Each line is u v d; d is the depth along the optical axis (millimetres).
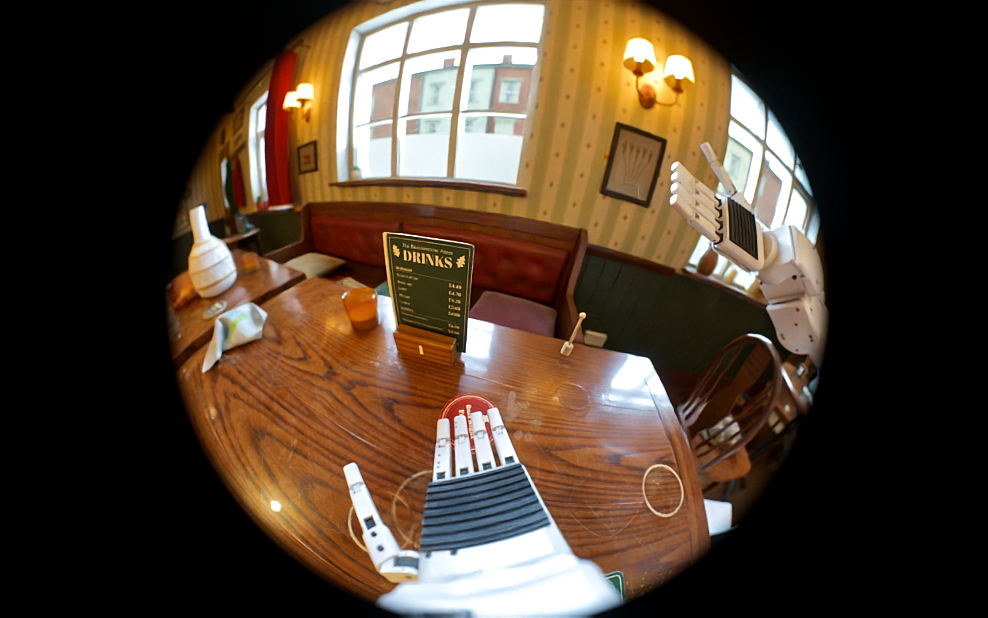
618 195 742
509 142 859
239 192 1156
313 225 1101
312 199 1116
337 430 196
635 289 952
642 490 166
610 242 871
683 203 149
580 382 336
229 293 353
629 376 356
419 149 956
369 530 63
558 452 223
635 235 821
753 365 291
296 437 164
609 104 565
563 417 272
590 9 296
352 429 204
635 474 188
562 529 137
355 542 90
